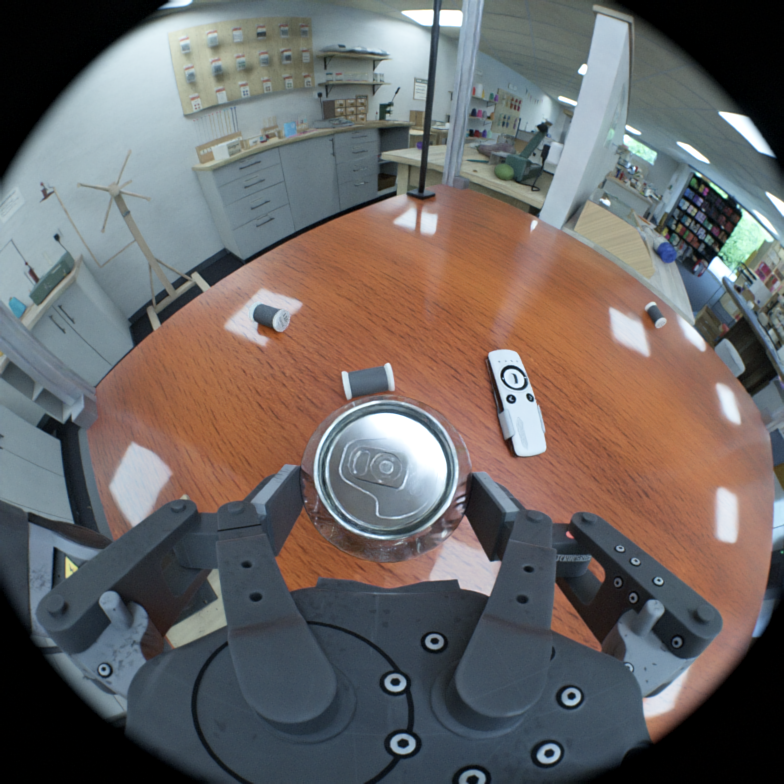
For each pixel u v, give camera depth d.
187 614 0.146
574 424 0.281
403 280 0.402
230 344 0.328
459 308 0.373
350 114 1.678
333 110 1.547
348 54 1.117
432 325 0.353
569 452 0.263
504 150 0.824
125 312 1.433
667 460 0.250
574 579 0.057
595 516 0.061
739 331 1.243
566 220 0.672
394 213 0.542
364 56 1.207
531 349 0.339
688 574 0.158
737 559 0.135
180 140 0.975
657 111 1.135
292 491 0.094
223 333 0.339
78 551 0.063
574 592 0.052
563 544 0.060
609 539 0.051
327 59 1.152
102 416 0.256
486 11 0.639
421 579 0.199
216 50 0.563
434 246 0.464
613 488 0.238
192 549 0.054
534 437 0.252
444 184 0.691
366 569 0.203
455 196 0.631
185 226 1.491
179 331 0.343
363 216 0.530
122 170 0.711
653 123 1.674
